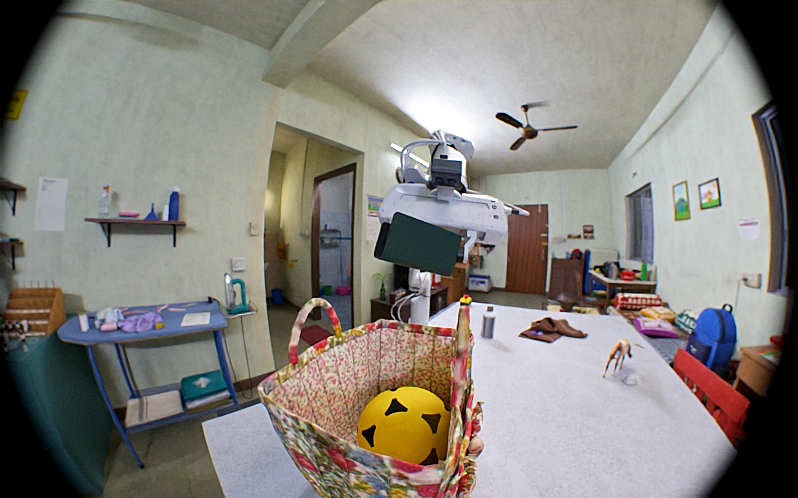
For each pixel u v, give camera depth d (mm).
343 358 412
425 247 261
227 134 1157
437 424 277
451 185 298
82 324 305
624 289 2364
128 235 690
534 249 4283
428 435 258
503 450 311
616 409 299
